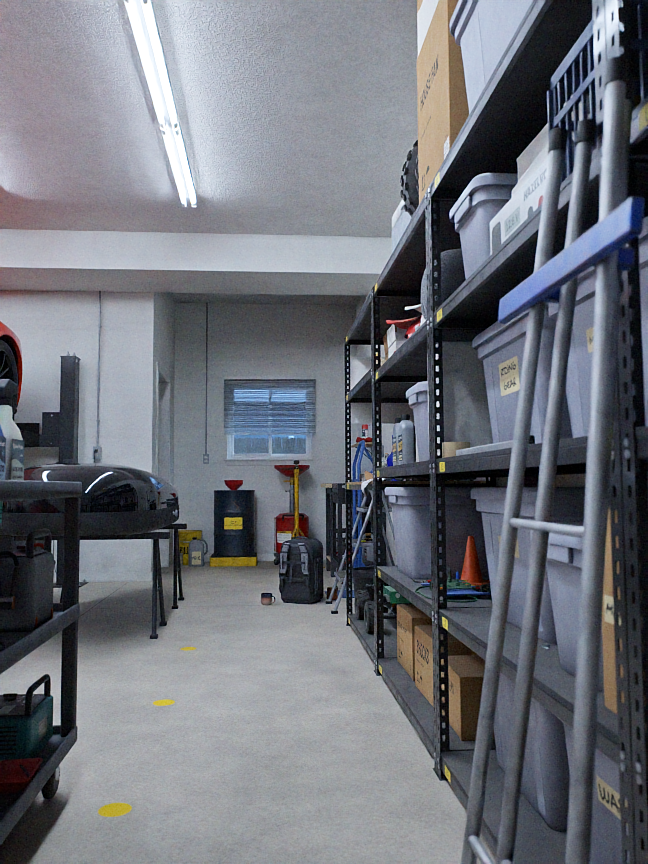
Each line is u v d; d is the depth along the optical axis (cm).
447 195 235.8
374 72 391.2
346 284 682.2
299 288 695.1
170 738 257.5
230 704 297.2
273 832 187.2
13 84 400.9
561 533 99.3
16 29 352.8
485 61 196.5
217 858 174.3
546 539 114.3
